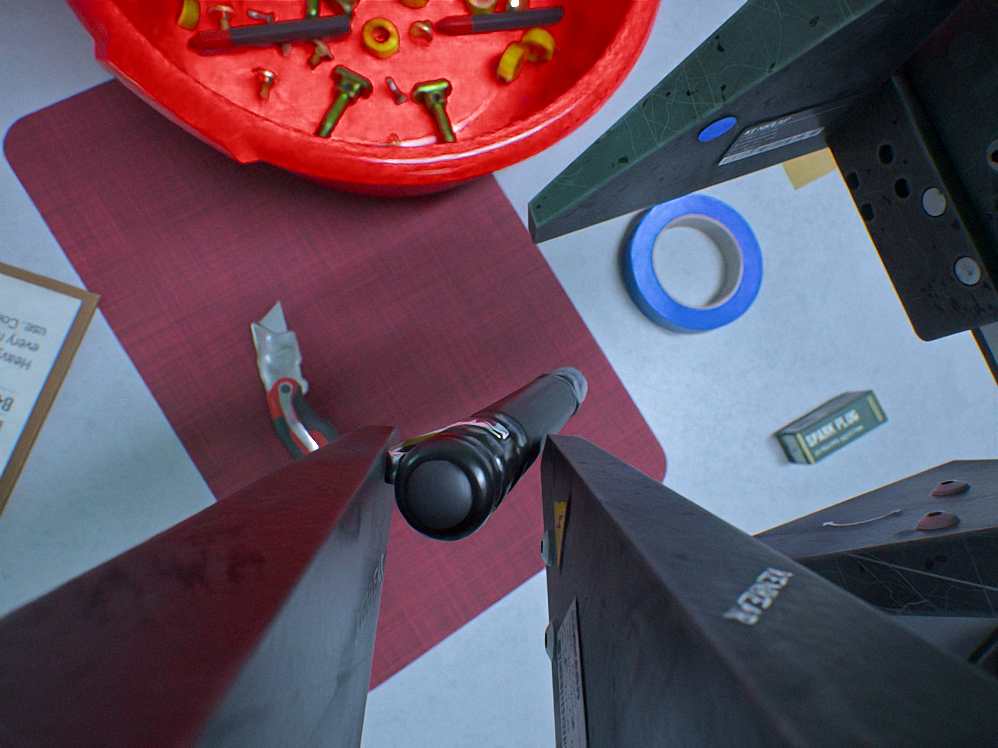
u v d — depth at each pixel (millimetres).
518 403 121
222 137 350
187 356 467
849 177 145
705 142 123
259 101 493
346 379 485
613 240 539
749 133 126
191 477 459
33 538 437
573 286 527
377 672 463
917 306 137
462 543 485
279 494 67
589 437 512
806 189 578
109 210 470
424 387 494
